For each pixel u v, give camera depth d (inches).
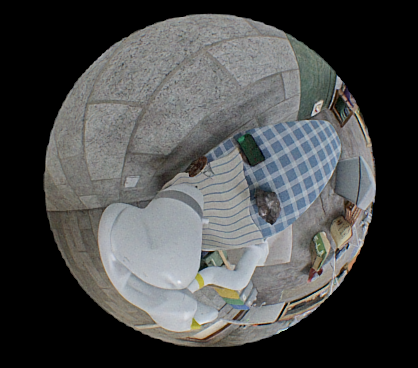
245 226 12.98
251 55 3.71
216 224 15.77
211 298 32.10
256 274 41.68
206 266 41.48
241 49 2.91
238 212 13.57
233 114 15.38
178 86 7.52
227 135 21.49
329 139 4.98
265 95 11.65
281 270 32.37
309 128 6.96
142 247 1.98
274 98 12.40
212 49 3.22
